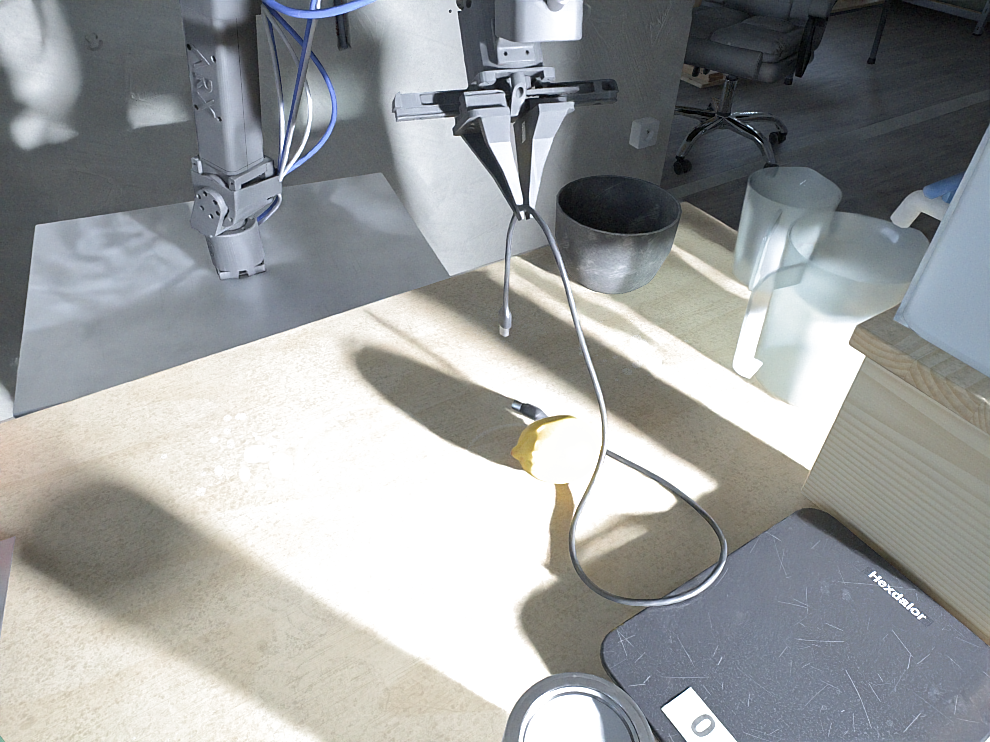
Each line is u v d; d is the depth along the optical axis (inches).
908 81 145.35
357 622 18.50
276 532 20.53
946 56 159.13
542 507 21.54
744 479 22.66
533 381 25.87
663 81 86.89
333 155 68.36
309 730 16.43
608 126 86.09
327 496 21.58
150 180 60.38
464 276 30.91
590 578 19.73
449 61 69.48
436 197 77.93
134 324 30.29
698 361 27.05
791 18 102.72
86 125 55.42
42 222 57.61
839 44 163.31
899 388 18.06
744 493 22.22
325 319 28.25
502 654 17.98
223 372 25.67
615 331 28.30
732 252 33.19
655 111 89.07
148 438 23.12
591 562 20.12
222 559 19.79
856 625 18.14
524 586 19.47
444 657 17.86
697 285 30.99
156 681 17.16
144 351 28.97
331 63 63.22
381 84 66.95
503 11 16.99
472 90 19.95
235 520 20.80
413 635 18.28
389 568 19.75
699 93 135.93
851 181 109.07
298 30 60.09
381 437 23.51
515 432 23.89
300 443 23.18
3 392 63.75
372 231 36.80
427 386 25.47
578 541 20.65
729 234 34.45
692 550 20.55
